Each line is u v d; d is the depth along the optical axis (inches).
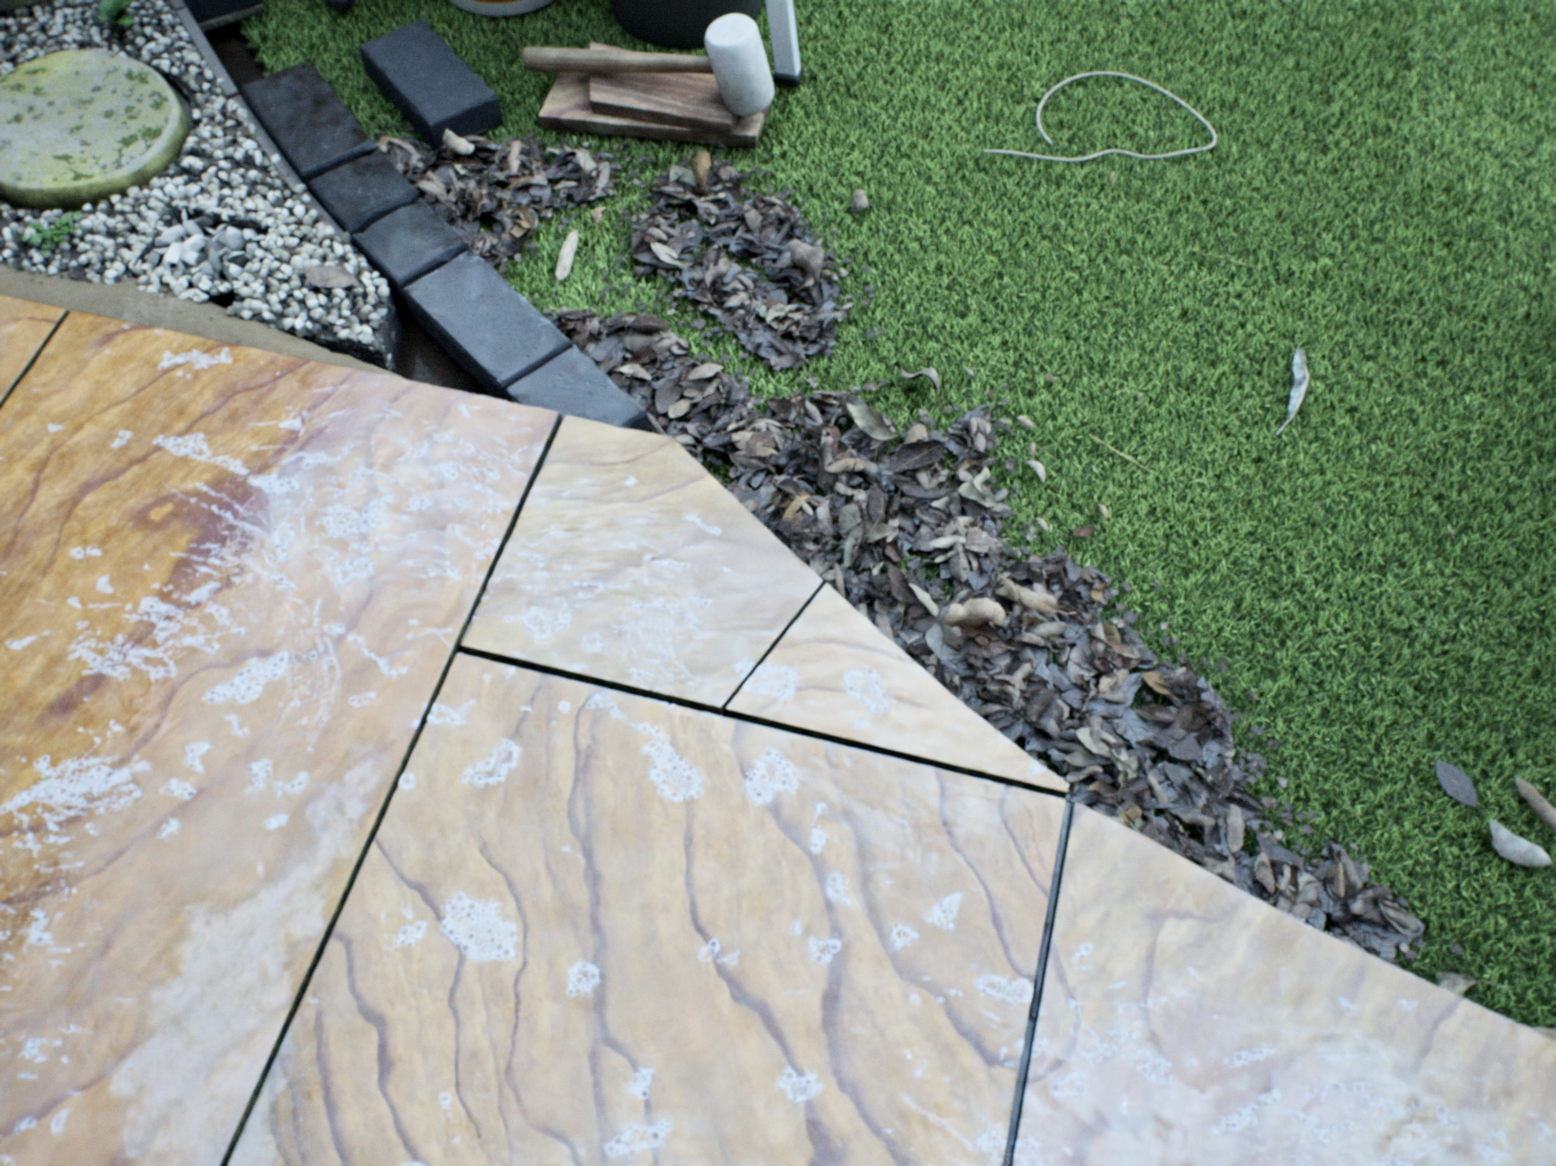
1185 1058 43.87
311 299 63.16
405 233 65.00
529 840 48.10
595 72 70.82
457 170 69.43
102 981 45.73
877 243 67.42
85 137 68.09
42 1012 45.23
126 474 56.71
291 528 55.16
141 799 49.13
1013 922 46.30
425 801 48.93
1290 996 44.84
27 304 61.77
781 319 64.74
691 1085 43.72
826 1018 44.74
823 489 58.77
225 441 57.52
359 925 46.61
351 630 52.64
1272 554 58.10
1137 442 60.93
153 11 74.71
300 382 59.13
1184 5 77.55
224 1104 43.62
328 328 62.53
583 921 46.56
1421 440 60.60
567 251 66.15
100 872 47.72
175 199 66.78
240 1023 44.94
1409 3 77.44
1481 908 49.48
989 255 66.64
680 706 51.58
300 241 65.63
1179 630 55.53
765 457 59.12
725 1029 44.61
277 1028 44.83
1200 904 46.49
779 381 63.36
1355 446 60.65
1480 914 49.43
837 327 64.40
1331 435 60.75
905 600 54.48
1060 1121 42.94
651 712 50.62
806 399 61.79
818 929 46.28
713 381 60.93
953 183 69.69
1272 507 59.37
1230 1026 44.37
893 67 74.30
